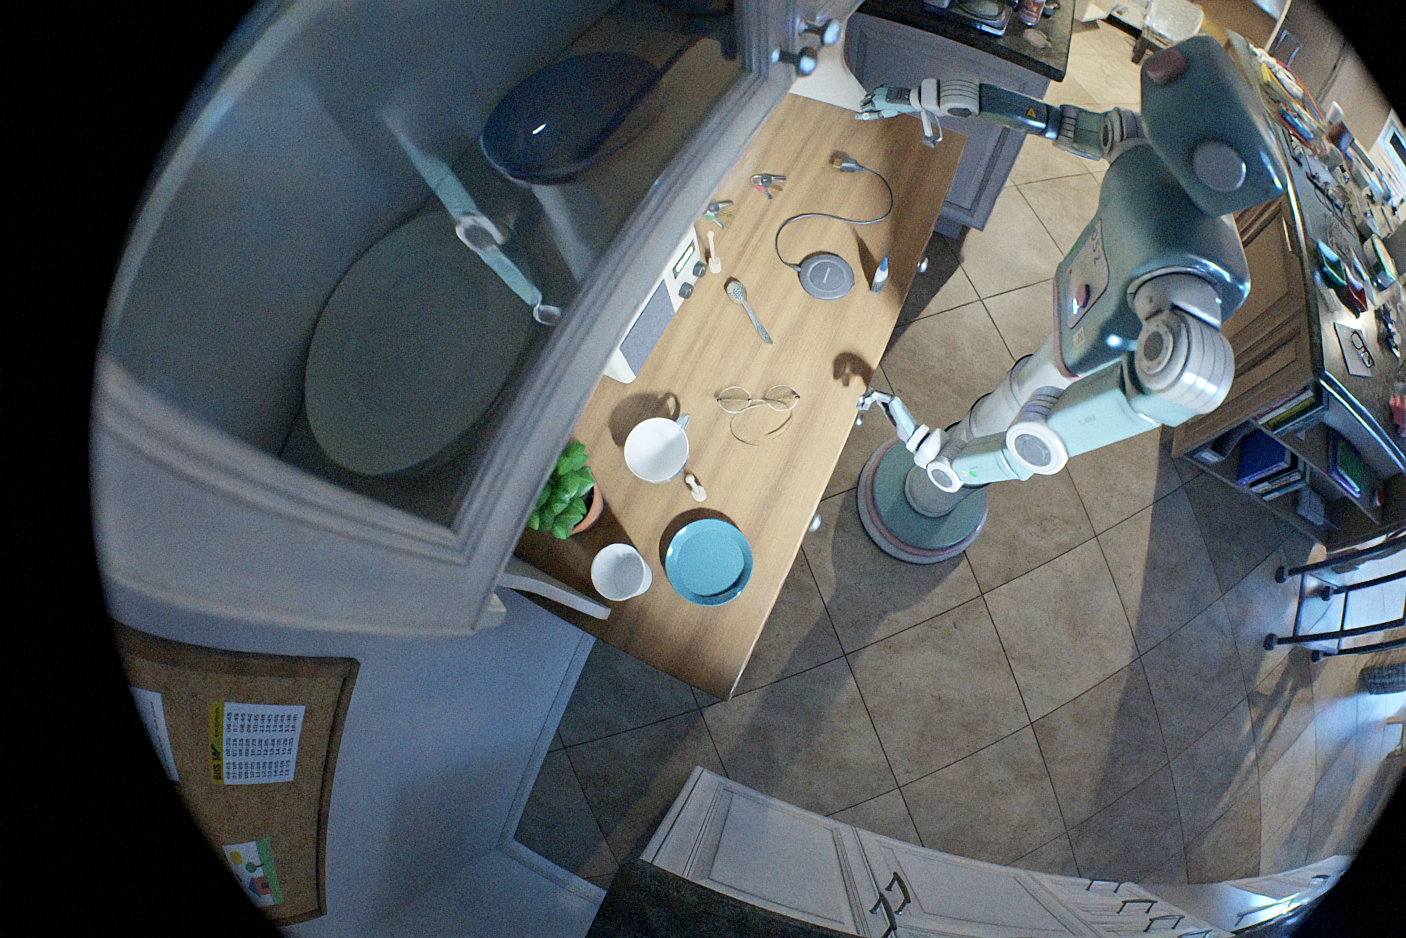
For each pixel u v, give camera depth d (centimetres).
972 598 170.9
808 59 43.5
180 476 10.6
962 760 156.8
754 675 164.6
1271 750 149.2
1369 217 107.3
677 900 69.0
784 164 110.2
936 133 113.8
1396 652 128.5
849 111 115.2
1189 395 43.5
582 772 154.8
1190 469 182.2
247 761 35.5
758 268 102.9
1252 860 132.8
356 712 62.3
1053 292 71.9
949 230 202.8
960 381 190.1
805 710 161.8
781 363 97.8
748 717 161.1
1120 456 183.4
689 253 90.9
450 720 93.2
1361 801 124.9
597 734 158.5
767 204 107.1
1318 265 104.6
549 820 149.4
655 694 162.6
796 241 104.7
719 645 85.3
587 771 155.0
